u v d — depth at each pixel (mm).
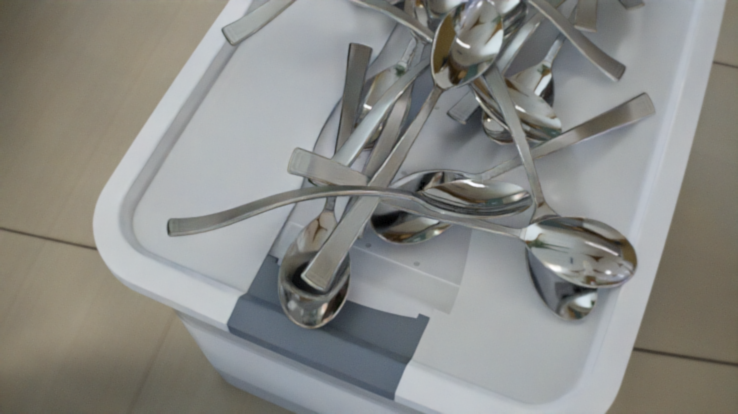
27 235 746
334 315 440
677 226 740
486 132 496
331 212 462
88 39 850
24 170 777
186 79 520
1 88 824
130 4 871
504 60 511
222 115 515
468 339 446
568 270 447
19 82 827
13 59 841
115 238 468
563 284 458
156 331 700
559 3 522
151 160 494
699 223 741
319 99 521
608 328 439
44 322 704
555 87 525
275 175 495
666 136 495
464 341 445
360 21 551
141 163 490
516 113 470
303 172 448
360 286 463
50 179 771
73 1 877
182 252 472
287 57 536
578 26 513
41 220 751
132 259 462
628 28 545
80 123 800
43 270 728
